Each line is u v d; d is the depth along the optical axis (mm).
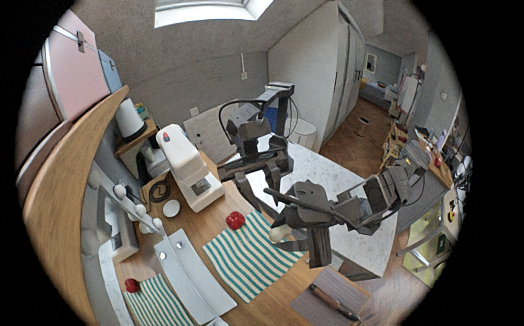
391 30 791
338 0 495
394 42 1248
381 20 677
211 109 1430
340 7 563
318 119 1490
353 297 212
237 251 447
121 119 525
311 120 1580
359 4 484
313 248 161
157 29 467
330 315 192
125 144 593
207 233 509
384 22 698
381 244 341
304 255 401
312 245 165
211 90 1326
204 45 876
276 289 325
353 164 1590
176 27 539
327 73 1090
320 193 140
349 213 135
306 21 866
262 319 242
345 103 1911
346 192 148
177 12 495
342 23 793
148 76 836
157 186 711
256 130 216
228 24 731
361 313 328
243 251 445
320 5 633
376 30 1096
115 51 395
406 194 107
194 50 877
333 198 587
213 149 1726
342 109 1892
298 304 264
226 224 535
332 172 702
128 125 561
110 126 628
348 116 2576
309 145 1483
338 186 630
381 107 2964
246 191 261
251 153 280
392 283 376
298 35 1044
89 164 53
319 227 171
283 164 730
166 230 518
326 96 1250
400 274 384
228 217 511
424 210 417
